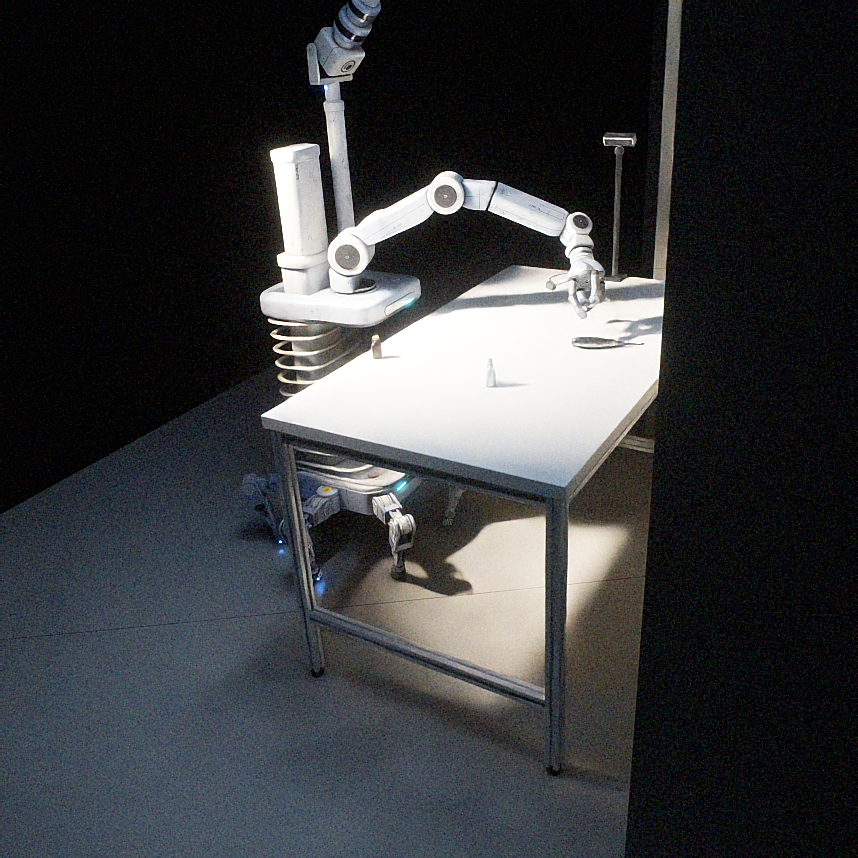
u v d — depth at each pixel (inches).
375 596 97.99
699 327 34.75
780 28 28.82
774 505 36.23
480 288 102.31
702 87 30.92
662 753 45.56
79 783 76.07
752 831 44.48
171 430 141.70
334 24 85.62
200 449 134.68
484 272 212.89
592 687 82.81
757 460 35.80
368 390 76.96
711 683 41.90
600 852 66.63
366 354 85.06
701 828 46.34
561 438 66.18
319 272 94.41
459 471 64.21
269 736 79.80
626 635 89.22
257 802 73.08
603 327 87.64
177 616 96.96
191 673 88.26
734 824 44.94
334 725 80.54
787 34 28.79
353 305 89.40
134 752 79.01
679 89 31.37
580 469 61.75
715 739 43.23
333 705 82.90
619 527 107.40
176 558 107.55
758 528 37.08
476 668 74.23
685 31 30.44
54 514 119.34
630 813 48.81
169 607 98.55
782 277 32.21
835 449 33.85
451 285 204.79
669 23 103.79
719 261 33.22
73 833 71.27
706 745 43.71
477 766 75.09
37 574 106.26
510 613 93.70
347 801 72.60
